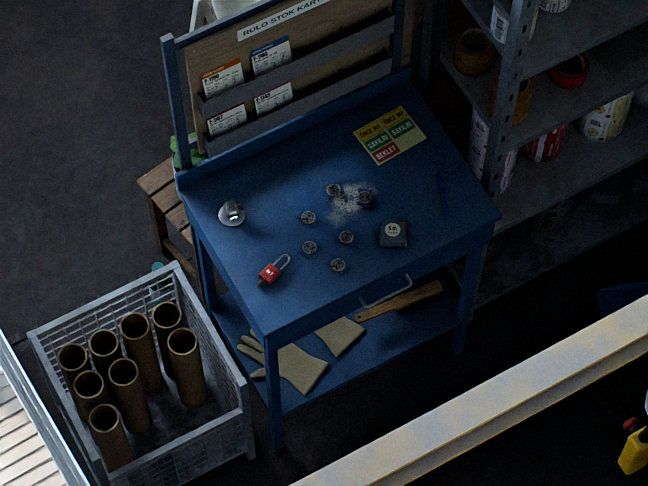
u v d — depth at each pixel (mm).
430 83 4477
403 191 4230
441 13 4149
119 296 4517
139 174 5402
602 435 4970
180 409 4895
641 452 3692
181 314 4603
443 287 4875
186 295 4629
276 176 4251
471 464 4928
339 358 4767
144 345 4600
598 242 5160
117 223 5316
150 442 4845
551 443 4959
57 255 5261
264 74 3938
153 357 4717
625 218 5189
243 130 4080
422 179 4246
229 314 4834
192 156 4498
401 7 4075
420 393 5037
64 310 5169
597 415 5001
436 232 4173
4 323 5148
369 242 4160
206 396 4898
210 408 4896
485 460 4934
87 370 4501
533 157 4691
